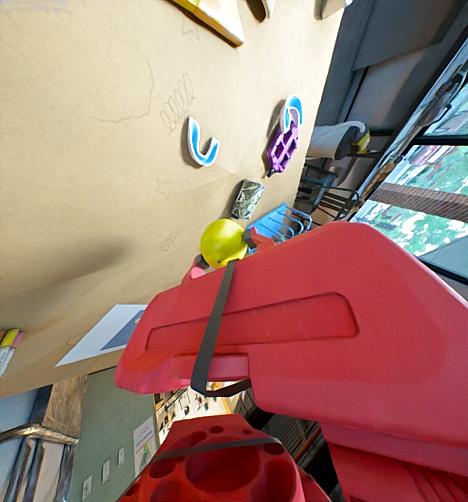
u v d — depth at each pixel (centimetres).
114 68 13.3
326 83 122.1
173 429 8.3
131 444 162.1
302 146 38.4
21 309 21.5
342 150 111.0
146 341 9.5
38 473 39.2
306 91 28.1
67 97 12.8
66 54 11.6
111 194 19.3
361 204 195.6
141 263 30.0
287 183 45.9
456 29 92.1
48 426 41.9
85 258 22.5
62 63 11.7
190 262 40.6
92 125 14.6
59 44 11.2
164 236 29.2
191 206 28.6
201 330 7.3
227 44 17.0
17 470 33.1
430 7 92.5
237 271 8.1
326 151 120.4
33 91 11.7
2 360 19.7
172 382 6.7
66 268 21.7
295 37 20.9
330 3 19.7
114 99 14.5
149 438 180.0
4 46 10.1
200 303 8.4
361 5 97.9
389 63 118.2
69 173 15.8
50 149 14.0
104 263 24.9
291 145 34.5
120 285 30.2
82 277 24.1
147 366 6.8
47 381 35.3
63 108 13.0
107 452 143.1
